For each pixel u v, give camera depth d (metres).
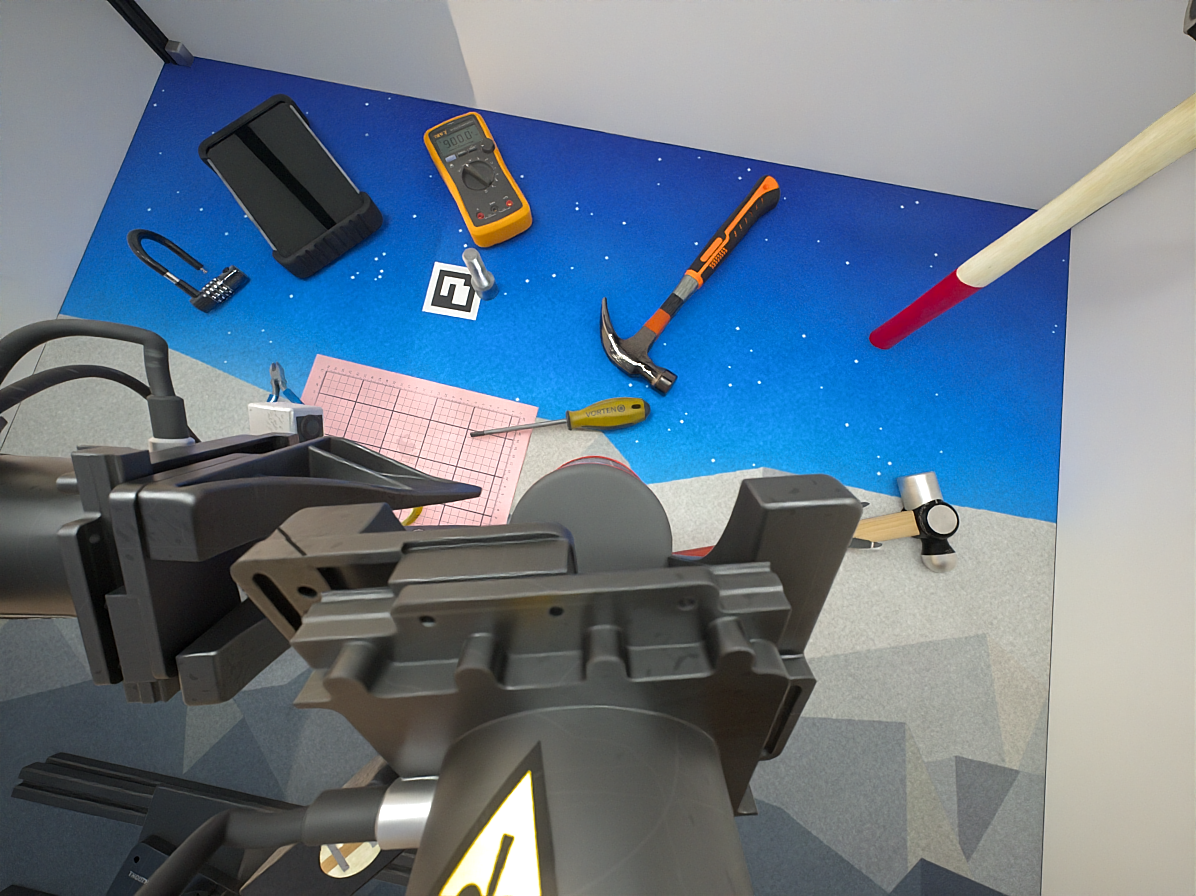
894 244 0.511
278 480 0.126
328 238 0.469
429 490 0.188
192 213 0.513
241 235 0.509
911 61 0.399
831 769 0.424
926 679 0.437
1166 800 0.338
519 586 0.056
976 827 0.417
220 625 0.123
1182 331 0.388
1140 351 0.417
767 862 0.412
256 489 0.118
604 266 0.505
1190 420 0.370
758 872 0.411
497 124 0.533
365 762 0.423
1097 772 0.384
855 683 0.436
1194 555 0.350
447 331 0.492
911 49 0.391
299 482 0.132
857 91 0.432
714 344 0.491
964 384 0.485
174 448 0.131
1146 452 0.396
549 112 0.521
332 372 0.481
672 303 0.471
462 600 0.054
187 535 0.102
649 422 0.477
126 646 0.106
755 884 0.409
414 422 0.473
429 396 0.478
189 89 0.538
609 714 0.061
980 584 0.452
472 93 0.517
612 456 0.471
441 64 0.490
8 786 0.419
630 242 0.510
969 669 0.439
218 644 0.115
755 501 0.073
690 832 0.053
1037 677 0.438
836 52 0.404
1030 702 0.435
